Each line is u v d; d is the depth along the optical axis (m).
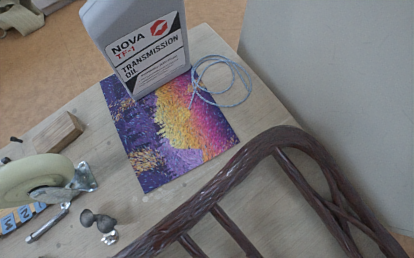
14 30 1.197
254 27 0.424
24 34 1.162
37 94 1.024
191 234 0.324
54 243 0.309
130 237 0.320
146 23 0.253
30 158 0.213
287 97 0.473
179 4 0.257
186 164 0.360
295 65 0.386
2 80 1.058
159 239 0.244
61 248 0.307
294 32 0.336
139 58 0.302
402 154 0.266
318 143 0.346
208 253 0.314
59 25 1.205
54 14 1.244
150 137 0.375
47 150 0.337
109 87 0.409
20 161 0.205
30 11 1.131
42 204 0.314
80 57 1.105
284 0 0.308
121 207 0.336
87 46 1.132
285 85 0.454
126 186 0.349
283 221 0.331
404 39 0.193
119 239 0.318
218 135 0.378
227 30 1.165
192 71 0.418
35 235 0.302
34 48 1.140
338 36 0.263
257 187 0.351
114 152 0.369
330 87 0.336
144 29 0.260
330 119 0.380
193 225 0.263
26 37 1.174
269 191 0.349
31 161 0.211
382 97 0.251
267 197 0.345
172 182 0.353
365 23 0.218
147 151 0.367
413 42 0.188
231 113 0.396
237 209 0.339
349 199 0.323
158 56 0.326
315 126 0.437
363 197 0.398
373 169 0.334
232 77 0.423
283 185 0.352
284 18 0.335
